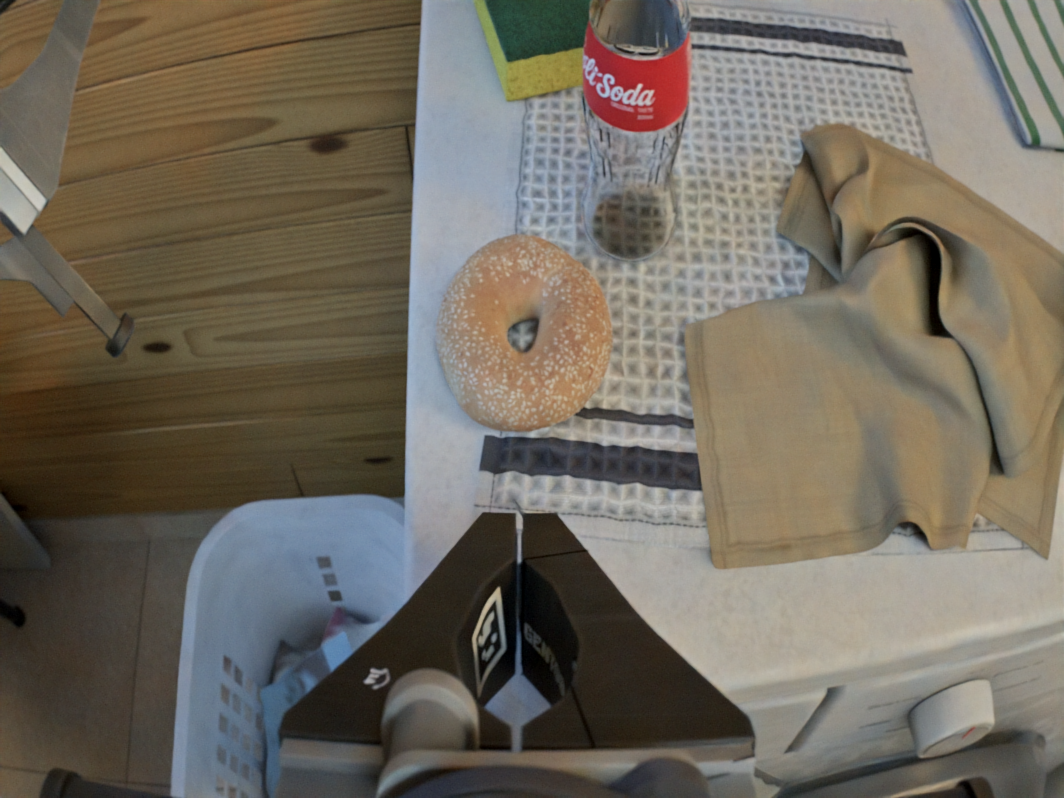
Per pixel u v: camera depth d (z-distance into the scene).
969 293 0.387
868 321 0.381
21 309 0.914
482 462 0.389
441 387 0.412
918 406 0.388
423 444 0.398
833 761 0.483
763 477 0.380
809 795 0.503
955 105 0.505
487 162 0.480
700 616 0.356
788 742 0.418
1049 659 0.390
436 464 0.393
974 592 0.353
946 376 0.372
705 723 0.143
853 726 0.414
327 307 0.969
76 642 1.241
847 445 0.386
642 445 0.391
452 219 0.460
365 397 1.095
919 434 0.379
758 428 0.390
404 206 0.870
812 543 0.365
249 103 0.757
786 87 0.504
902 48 0.527
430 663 0.158
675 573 0.365
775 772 0.482
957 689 0.385
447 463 0.393
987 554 0.362
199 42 0.700
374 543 1.115
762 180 0.467
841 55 0.521
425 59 0.525
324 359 1.038
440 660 0.159
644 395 0.403
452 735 0.127
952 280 0.393
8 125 0.227
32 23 0.648
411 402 0.409
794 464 0.382
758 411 0.392
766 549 0.365
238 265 0.907
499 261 0.406
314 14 0.697
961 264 0.391
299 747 0.137
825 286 0.430
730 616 0.355
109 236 0.852
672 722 0.144
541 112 0.494
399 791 0.118
